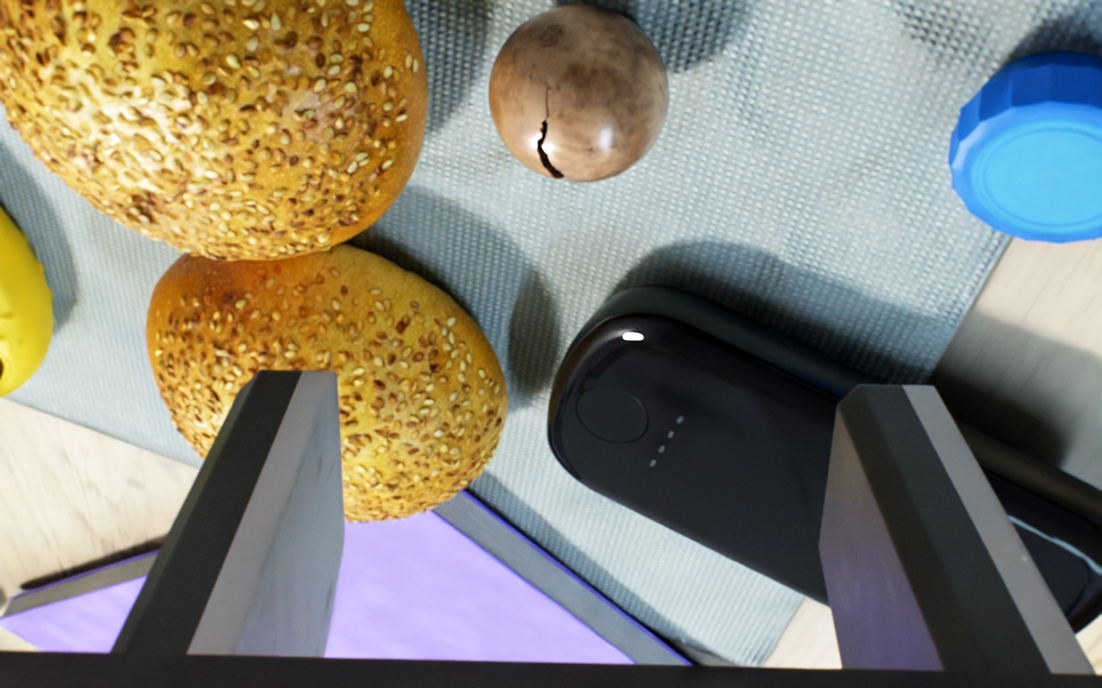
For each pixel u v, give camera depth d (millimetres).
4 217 313
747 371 255
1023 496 253
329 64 217
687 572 345
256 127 219
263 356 274
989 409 272
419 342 276
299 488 123
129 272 324
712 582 345
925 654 108
